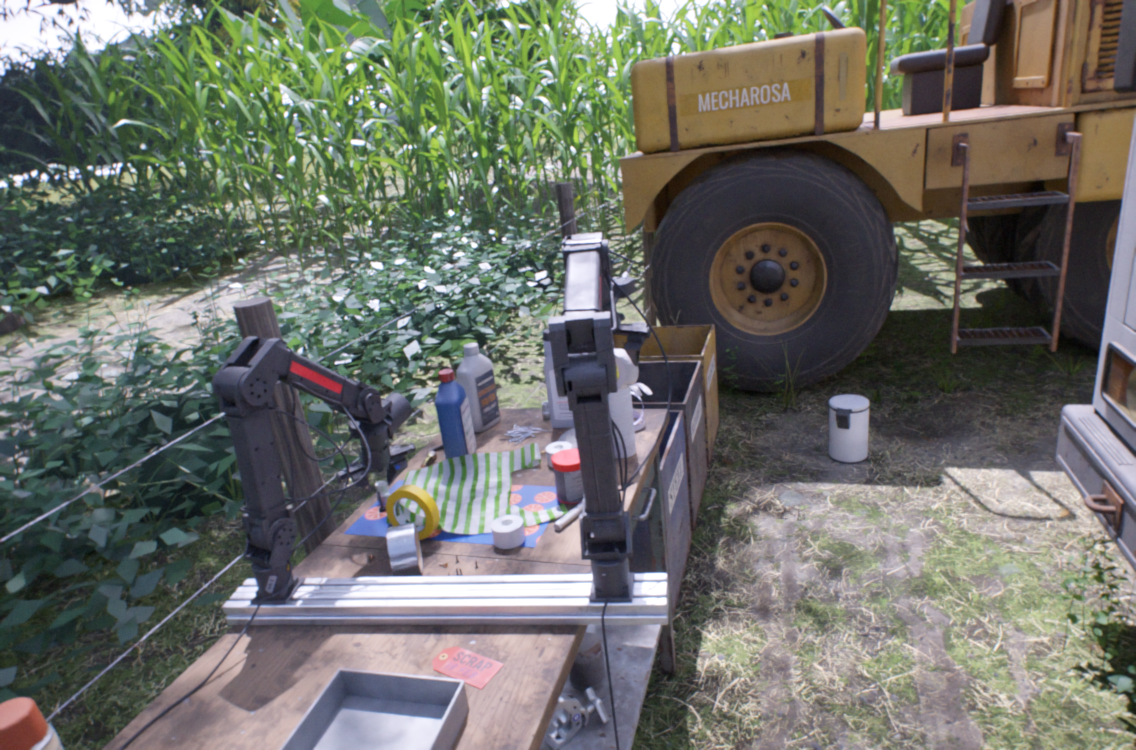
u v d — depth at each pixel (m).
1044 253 3.793
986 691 1.964
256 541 1.212
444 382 1.684
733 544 2.768
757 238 3.908
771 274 3.913
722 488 3.177
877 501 2.929
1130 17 2.037
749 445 3.550
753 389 4.086
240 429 1.156
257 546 1.227
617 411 1.634
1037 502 2.783
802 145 4.355
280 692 1.074
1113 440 1.930
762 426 3.739
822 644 2.208
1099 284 3.766
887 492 2.985
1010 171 3.270
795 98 3.458
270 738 0.991
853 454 3.232
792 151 3.657
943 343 4.572
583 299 1.004
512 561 1.327
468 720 0.977
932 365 4.245
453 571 1.320
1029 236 3.865
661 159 3.711
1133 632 2.099
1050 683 1.963
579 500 1.495
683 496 2.534
